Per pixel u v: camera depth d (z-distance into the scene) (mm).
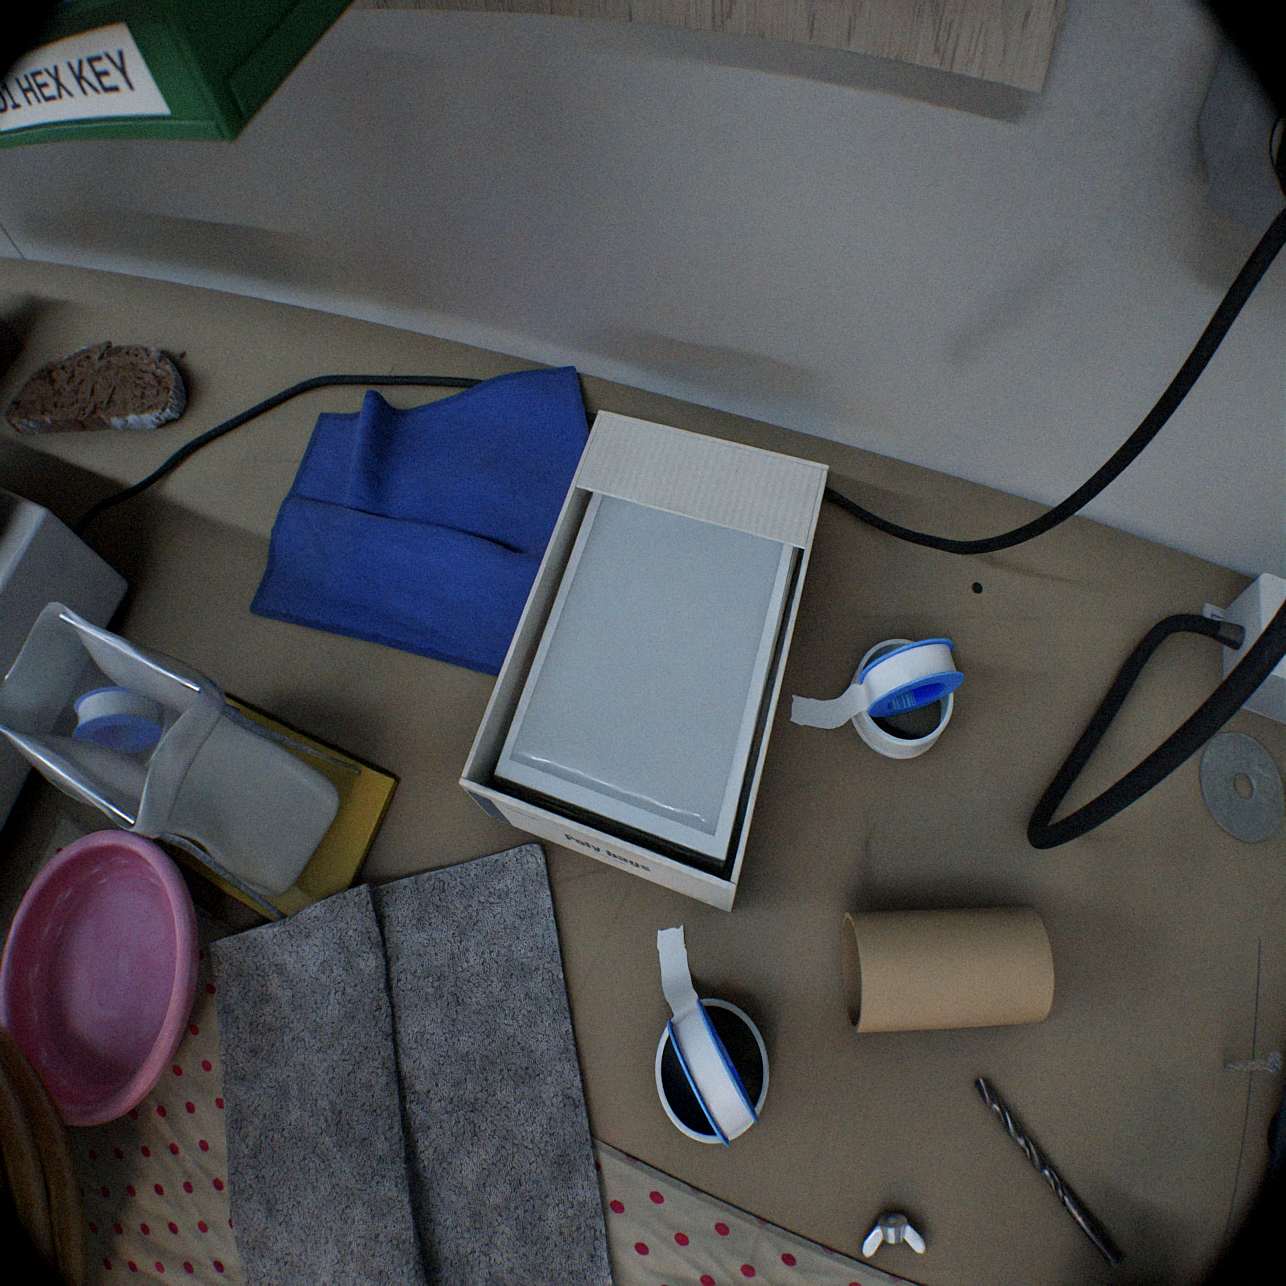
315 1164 284
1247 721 330
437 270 445
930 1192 271
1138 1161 264
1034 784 331
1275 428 294
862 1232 268
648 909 327
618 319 420
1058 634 359
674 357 427
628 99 309
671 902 328
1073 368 324
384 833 353
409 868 345
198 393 494
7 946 313
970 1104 282
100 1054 311
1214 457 323
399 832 353
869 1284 259
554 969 317
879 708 328
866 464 412
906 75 256
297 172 417
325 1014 311
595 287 407
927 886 319
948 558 383
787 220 328
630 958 320
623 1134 292
